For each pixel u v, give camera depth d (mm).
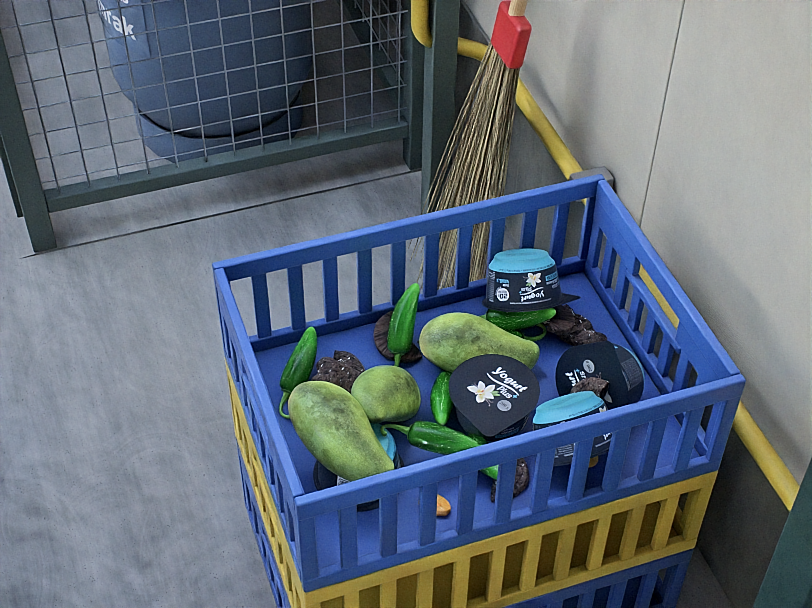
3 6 2704
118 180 2165
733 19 1399
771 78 1354
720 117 1474
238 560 1779
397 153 2387
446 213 1547
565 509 1429
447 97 2006
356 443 1367
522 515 1411
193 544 1797
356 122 2450
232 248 2212
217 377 2009
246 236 2233
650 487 1459
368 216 2273
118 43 2194
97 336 2066
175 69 2162
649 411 1347
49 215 2191
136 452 1906
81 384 1996
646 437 1395
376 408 1410
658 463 1485
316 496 1258
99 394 1983
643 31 1605
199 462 1895
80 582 1753
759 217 1443
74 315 2098
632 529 1516
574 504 1428
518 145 2105
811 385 1422
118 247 2210
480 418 1452
